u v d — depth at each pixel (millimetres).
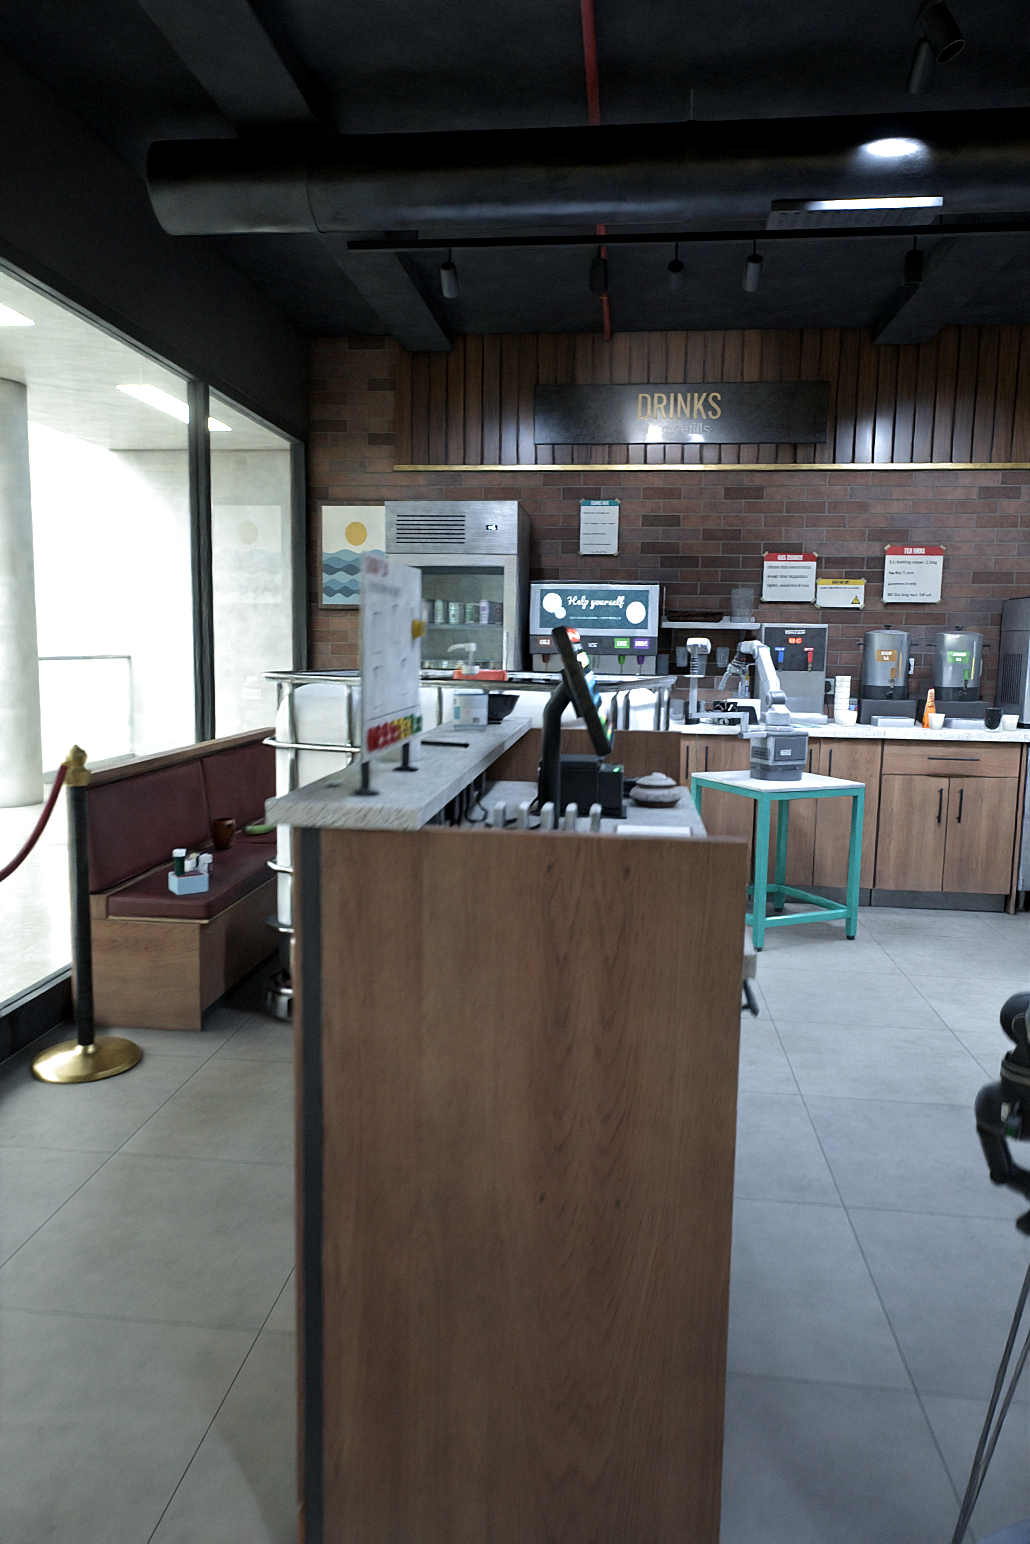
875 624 5716
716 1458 1363
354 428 5903
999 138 2991
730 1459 1675
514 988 1317
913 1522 1565
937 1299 2091
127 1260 2174
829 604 5706
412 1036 1340
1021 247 4176
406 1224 1372
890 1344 1955
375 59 3055
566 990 1309
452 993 1327
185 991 3409
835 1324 2008
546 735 2031
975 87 3164
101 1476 1623
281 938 3536
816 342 5557
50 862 5895
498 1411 1389
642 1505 1382
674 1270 1338
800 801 5138
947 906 5180
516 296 5114
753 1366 1888
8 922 4670
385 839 1312
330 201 3252
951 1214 2403
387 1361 1399
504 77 3139
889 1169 2601
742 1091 3034
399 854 1312
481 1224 1360
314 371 5889
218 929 3545
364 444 5907
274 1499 1584
